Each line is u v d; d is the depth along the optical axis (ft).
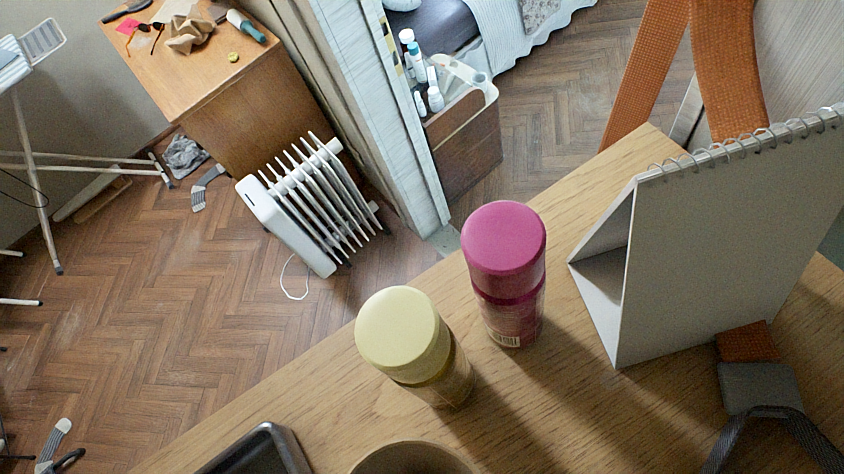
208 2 5.636
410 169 5.459
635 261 0.765
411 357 0.686
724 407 1.001
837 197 0.736
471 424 1.101
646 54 1.292
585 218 1.273
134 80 8.255
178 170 8.630
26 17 6.758
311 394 1.223
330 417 1.184
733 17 0.968
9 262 8.657
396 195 5.991
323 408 1.198
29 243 8.766
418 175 5.646
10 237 8.602
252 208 5.208
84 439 6.640
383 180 5.869
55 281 8.168
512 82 7.854
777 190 0.695
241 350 6.716
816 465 0.920
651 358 1.071
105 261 8.112
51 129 7.903
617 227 0.909
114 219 8.535
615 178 1.307
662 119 6.872
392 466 0.926
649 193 0.647
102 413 6.764
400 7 6.403
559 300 1.187
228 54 4.972
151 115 8.845
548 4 7.085
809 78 0.978
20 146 7.765
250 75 5.054
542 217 1.303
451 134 5.747
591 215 1.273
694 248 0.769
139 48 5.522
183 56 5.238
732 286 0.888
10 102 6.876
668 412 1.020
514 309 0.860
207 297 7.272
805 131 0.612
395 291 0.740
